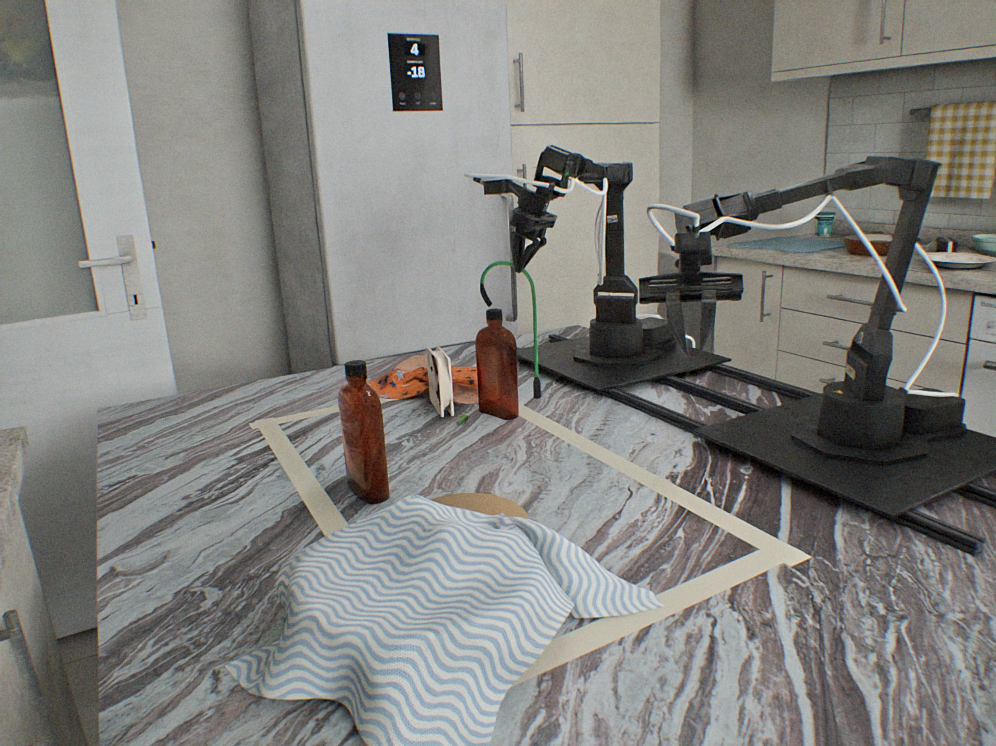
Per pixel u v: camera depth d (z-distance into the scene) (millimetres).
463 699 649
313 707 679
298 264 2211
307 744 634
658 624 780
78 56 1673
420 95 1951
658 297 1085
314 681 674
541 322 2402
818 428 1174
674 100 3193
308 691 675
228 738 643
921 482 1012
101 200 1770
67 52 1659
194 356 2447
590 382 1532
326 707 679
